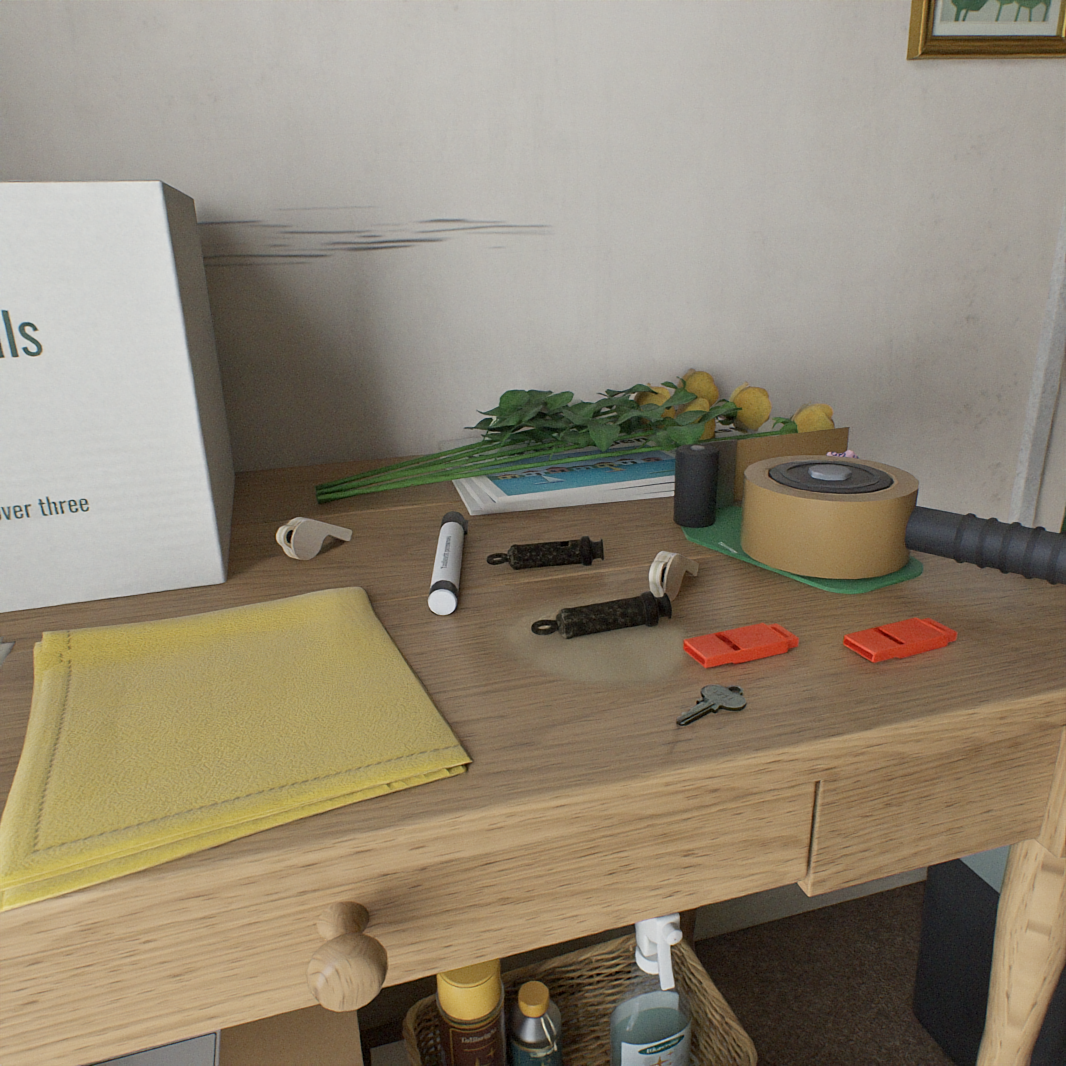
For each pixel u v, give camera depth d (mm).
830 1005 1054
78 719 374
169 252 462
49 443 474
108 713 379
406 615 480
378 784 328
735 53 805
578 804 330
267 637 448
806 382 942
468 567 545
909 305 948
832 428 684
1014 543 465
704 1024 909
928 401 998
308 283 763
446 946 376
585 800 330
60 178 685
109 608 498
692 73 799
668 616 449
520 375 846
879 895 1223
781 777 356
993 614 463
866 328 942
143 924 292
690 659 424
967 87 883
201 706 385
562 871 381
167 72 682
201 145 705
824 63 832
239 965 348
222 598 508
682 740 358
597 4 757
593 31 763
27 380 461
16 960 319
